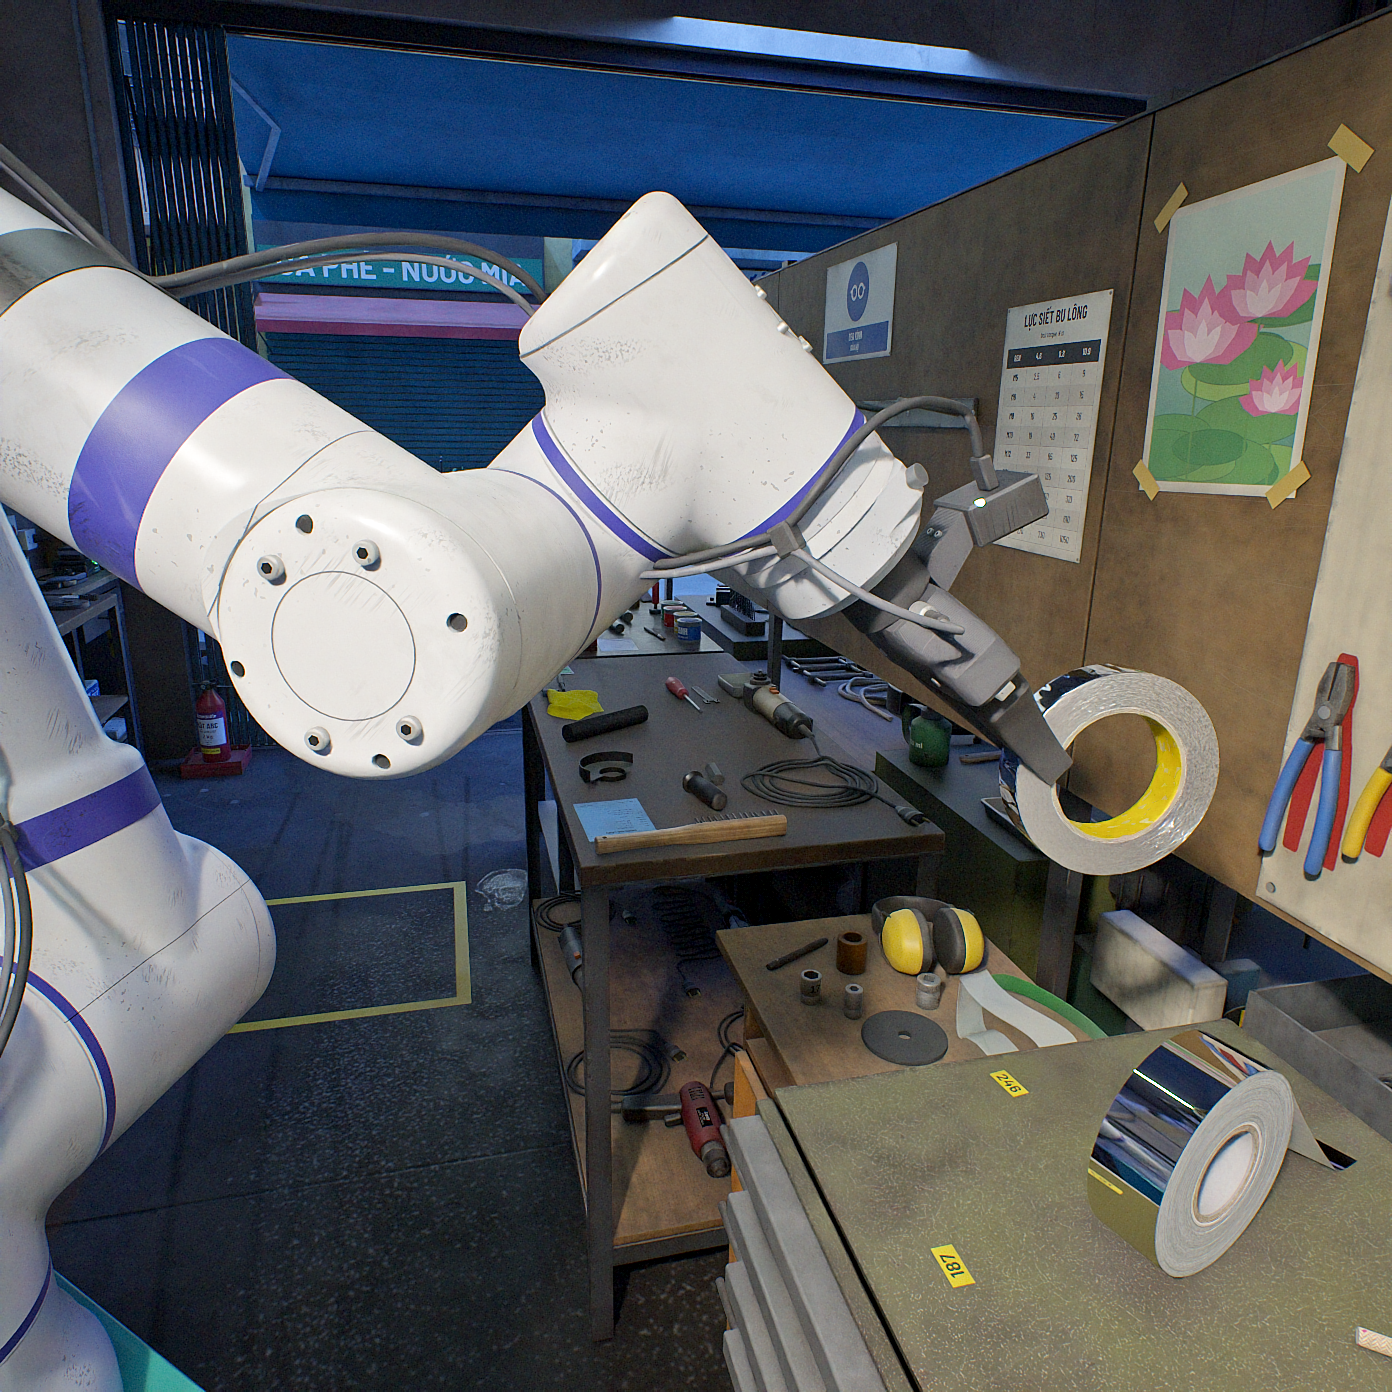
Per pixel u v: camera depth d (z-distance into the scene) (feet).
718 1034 6.747
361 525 0.990
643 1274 5.607
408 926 9.378
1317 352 2.662
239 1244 5.767
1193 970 3.580
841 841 4.711
